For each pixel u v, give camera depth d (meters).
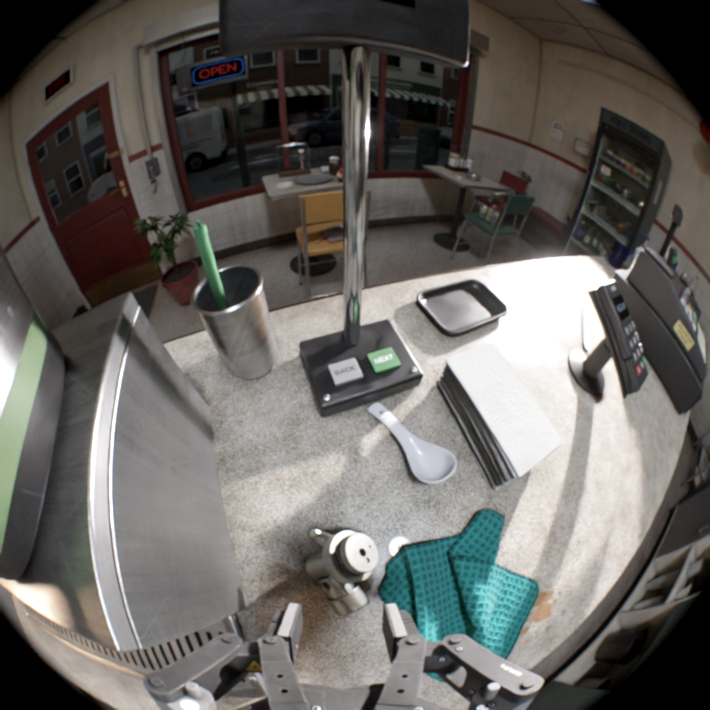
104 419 0.111
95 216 1.432
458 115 1.893
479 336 0.412
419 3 0.066
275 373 0.367
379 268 2.179
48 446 0.077
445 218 2.849
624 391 0.254
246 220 2.164
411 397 0.344
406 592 0.194
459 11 0.069
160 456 0.165
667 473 0.198
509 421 0.257
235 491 0.264
